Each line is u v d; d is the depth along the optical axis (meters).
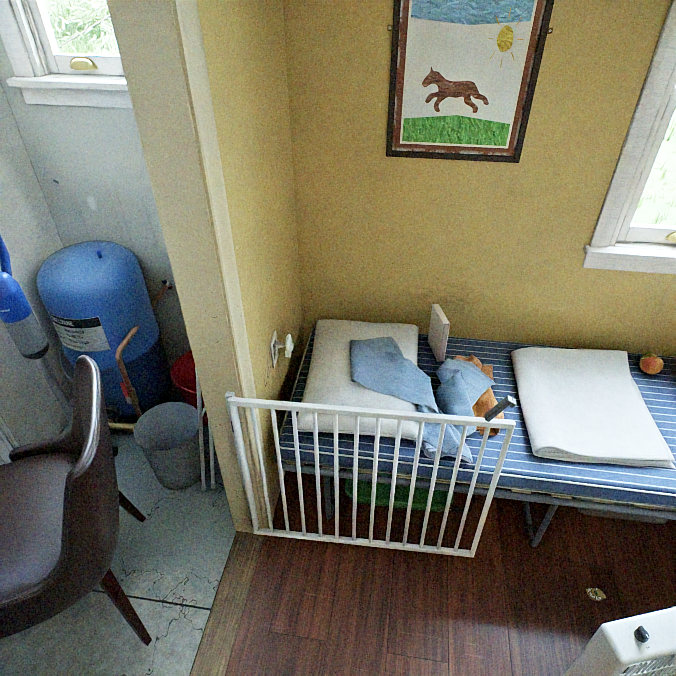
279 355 1.938
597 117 1.622
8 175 1.913
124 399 2.202
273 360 1.830
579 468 1.670
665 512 1.637
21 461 1.651
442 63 1.587
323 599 1.784
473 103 1.644
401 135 1.739
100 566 1.410
